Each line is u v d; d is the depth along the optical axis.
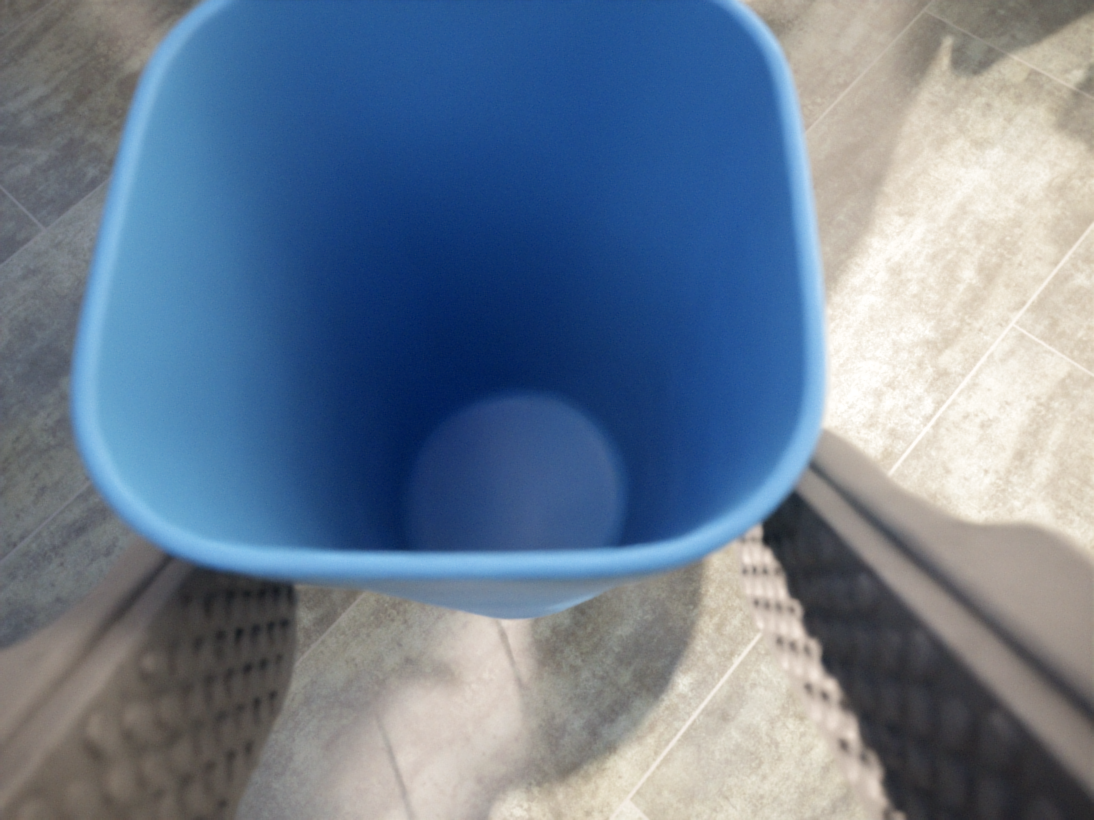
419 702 0.278
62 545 0.309
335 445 0.125
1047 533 0.061
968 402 0.301
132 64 0.395
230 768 0.076
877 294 0.320
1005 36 0.360
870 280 0.322
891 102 0.352
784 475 0.063
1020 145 0.339
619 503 0.161
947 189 0.335
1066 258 0.319
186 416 0.081
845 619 0.066
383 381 0.143
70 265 0.355
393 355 0.141
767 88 0.078
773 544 0.082
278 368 0.105
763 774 0.262
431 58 0.092
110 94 0.389
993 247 0.323
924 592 0.056
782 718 0.267
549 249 0.125
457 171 0.109
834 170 0.342
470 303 0.139
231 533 0.074
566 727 0.272
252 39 0.086
